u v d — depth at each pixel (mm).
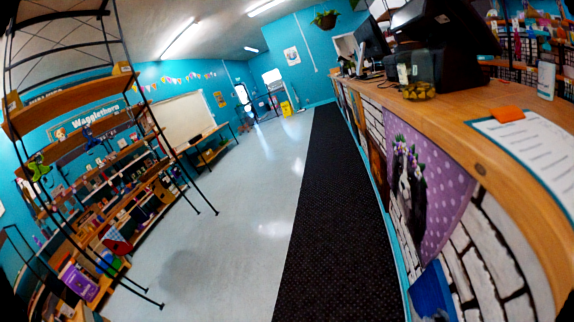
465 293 128
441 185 249
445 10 185
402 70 328
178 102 3538
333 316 554
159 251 1411
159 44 2263
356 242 926
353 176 1549
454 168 198
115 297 706
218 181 2730
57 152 382
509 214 67
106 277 868
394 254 720
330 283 741
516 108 104
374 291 594
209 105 4678
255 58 7743
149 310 660
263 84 8472
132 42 1600
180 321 611
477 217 148
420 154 337
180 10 1703
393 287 563
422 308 268
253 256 1109
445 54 262
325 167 1894
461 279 155
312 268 876
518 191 58
